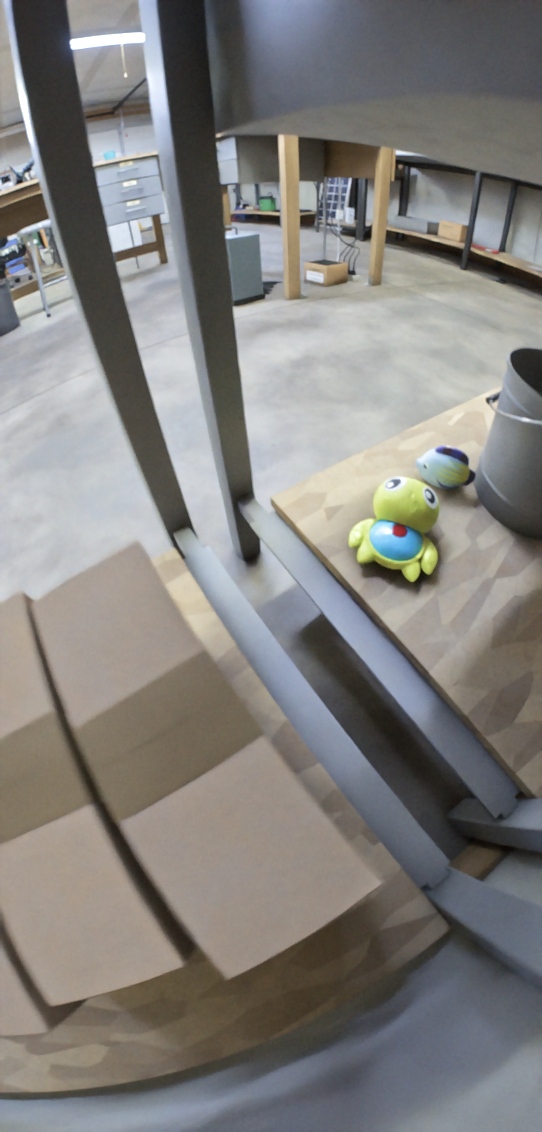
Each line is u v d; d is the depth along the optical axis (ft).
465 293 5.590
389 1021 0.445
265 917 0.314
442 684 1.124
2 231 5.053
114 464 2.763
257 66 0.382
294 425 2.928
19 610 0.586
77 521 2.422
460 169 6.260
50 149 0.445
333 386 3.290
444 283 5.958
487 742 0.998
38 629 0.564
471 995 0.402
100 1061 0.336
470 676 1.130
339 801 0.932
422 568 1.341
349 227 9.087
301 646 1.843
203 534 2.298
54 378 3.909
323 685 1.716
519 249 6.821
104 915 0.304
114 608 0.586
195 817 0.397
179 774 0.431
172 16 0.273
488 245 7.485
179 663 0.528
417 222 7.630
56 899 0.309
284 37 0.291
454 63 0.194
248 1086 0.311
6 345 5.209
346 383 3.321
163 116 0.523
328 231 10.453
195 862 0.360
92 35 2.929
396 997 0.537
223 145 3.817
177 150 0.595
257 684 1.168
